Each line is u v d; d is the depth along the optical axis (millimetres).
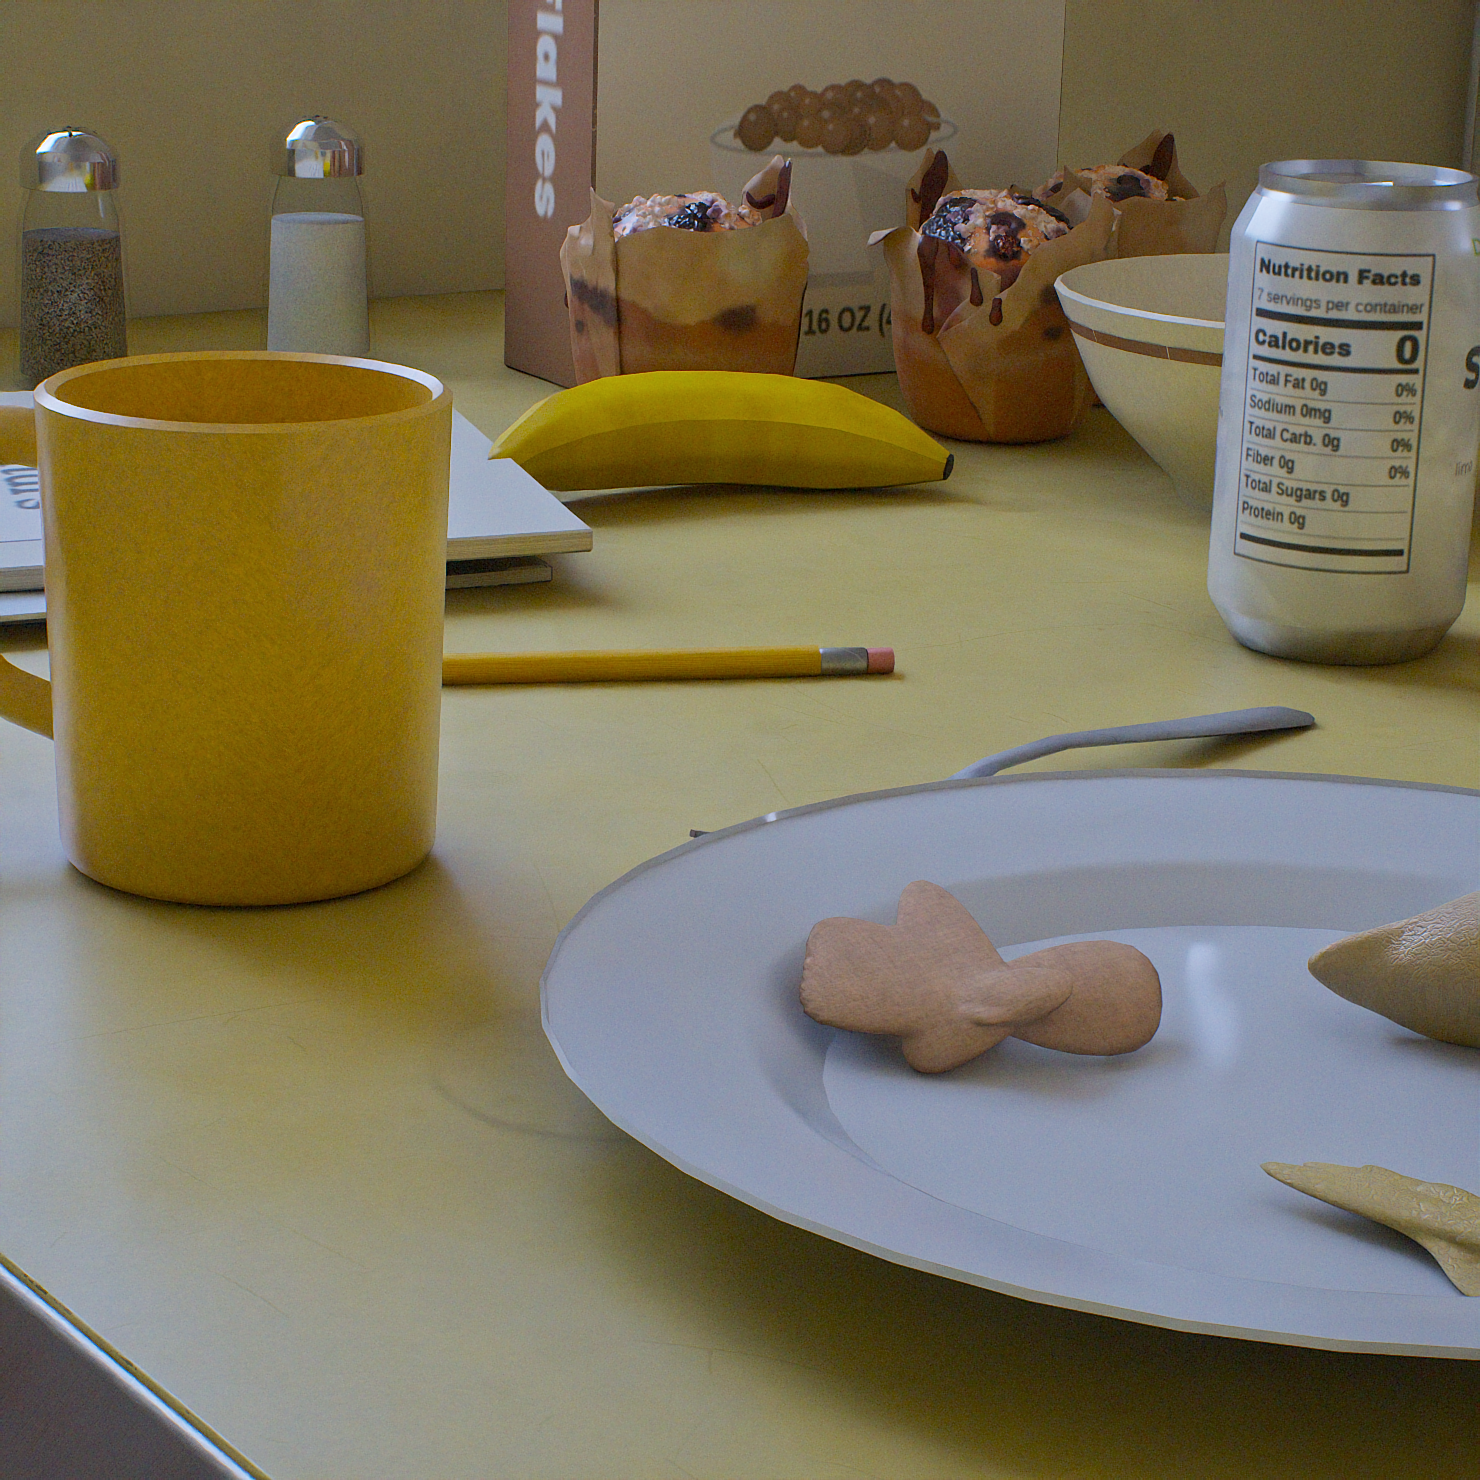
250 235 1367
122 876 687
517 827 743
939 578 972
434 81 1398
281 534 661
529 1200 557
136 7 1315
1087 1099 589
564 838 737
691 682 859
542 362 1239
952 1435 485
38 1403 522
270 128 1361
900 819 689
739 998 603
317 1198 555
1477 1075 605
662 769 787
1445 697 867
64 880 701
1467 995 609
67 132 1176
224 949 665
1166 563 998
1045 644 905
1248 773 718
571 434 1027
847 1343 511
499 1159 572
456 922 683
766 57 1214
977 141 1269
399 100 1391
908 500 1068
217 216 1356
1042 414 1146
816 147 1234
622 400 1040
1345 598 881
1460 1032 615
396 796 694
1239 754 813
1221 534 900
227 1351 503
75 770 690
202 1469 478
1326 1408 496
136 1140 575
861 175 1247
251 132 1356
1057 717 839
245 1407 486
